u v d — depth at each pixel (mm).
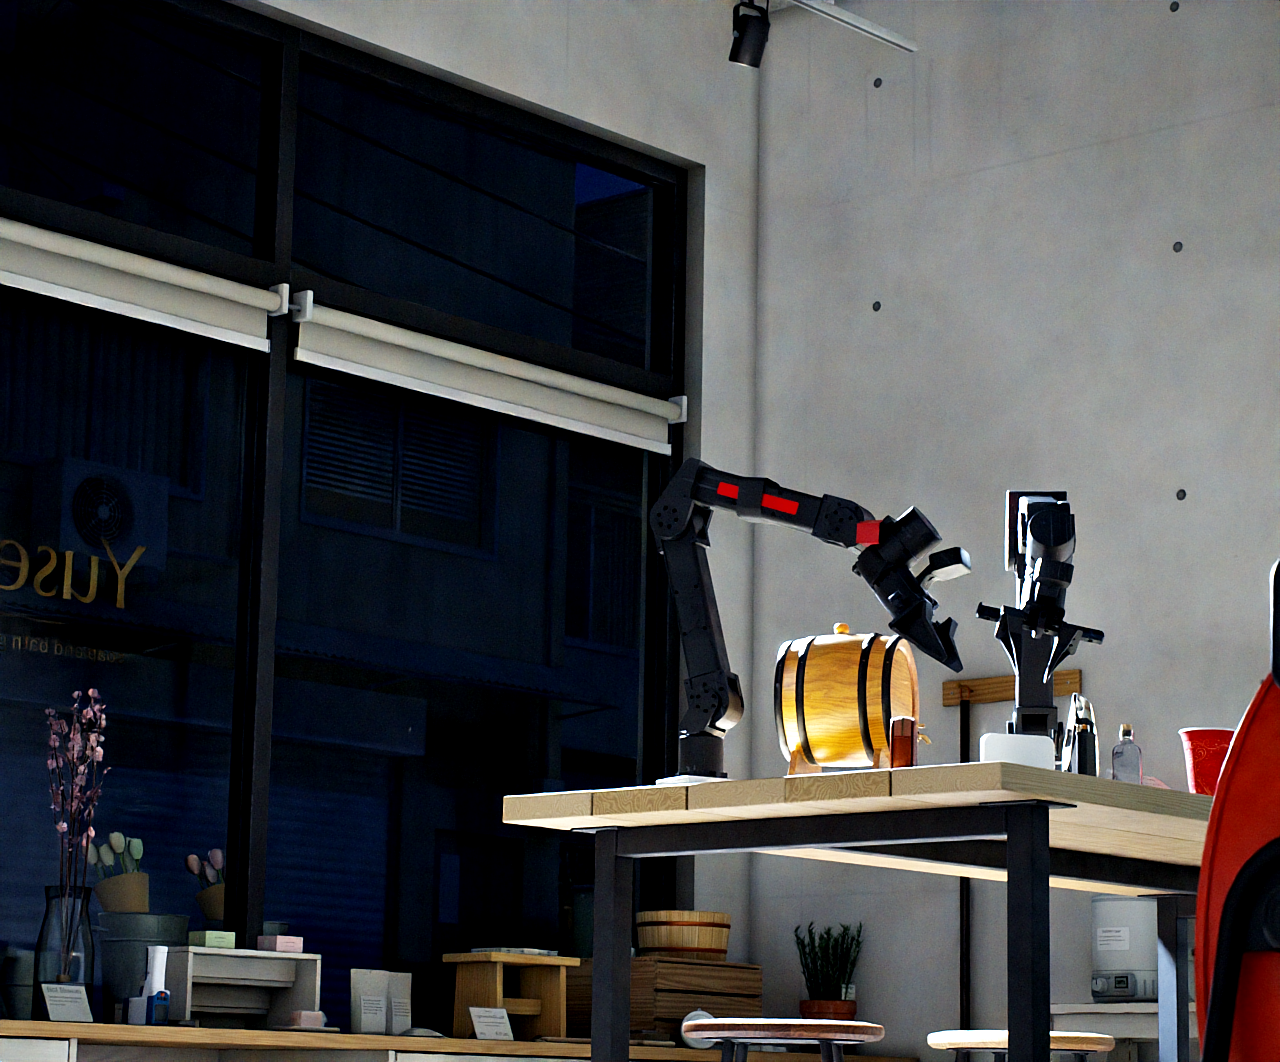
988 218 7701
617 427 7773
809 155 8131
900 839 4009
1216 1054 2322
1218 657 7065
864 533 4145
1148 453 7277
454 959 6885
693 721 4188
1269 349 7099
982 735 7474
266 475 6875
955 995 7411
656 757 7806
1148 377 7310
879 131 7982
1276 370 7078
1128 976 6758
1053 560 4053
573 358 7691
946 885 7478
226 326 6821
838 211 8034
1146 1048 7035
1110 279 7426
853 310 7949
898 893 7570
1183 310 7272
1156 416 7278
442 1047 6253
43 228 6510
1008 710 7434
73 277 6512
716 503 4250
